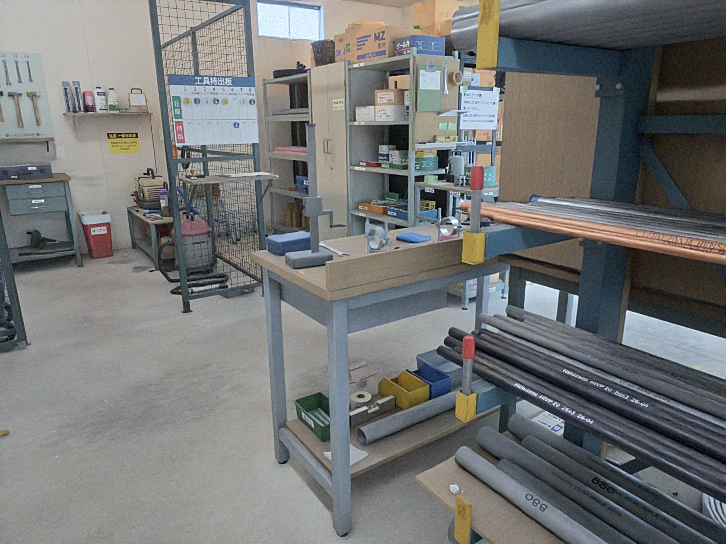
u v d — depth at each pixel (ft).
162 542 5.354
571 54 3.221
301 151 17.836
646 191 4.045
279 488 6.125
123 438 7.152
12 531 5.528
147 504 5.896
